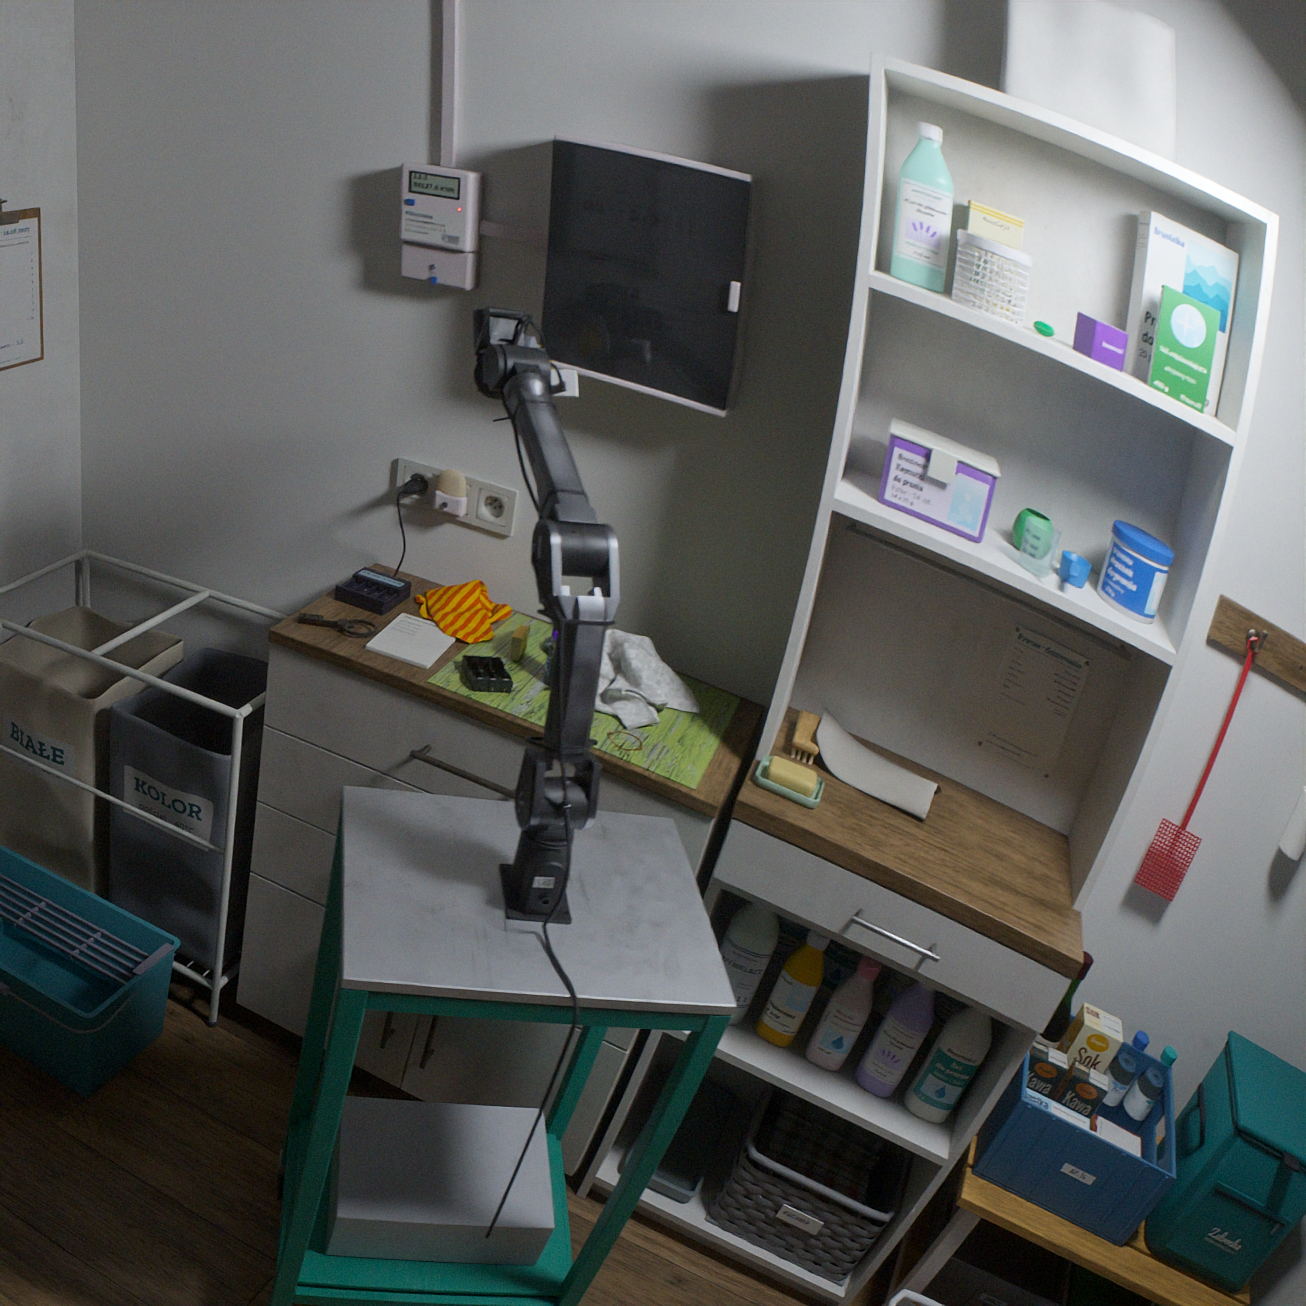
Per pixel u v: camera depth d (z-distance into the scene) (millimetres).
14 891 2343
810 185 1192
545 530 1142
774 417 1411
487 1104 1929
